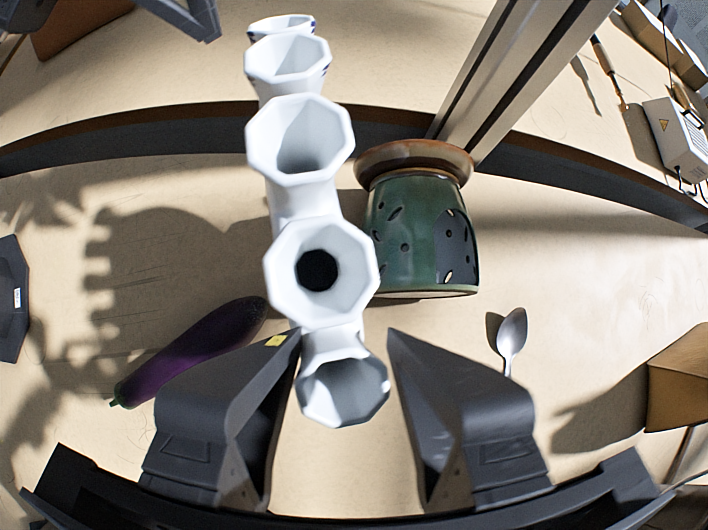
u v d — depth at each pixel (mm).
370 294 109
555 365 370
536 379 364
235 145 564
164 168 368
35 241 327
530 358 369
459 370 89
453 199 283
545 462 58
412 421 105
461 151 284
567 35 175
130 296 335
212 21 123
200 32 125
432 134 417
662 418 314
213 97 394
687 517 116
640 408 370
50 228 334
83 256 335
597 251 409
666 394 319
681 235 451
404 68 431
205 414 65
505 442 65
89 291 329
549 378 366
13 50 400
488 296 378
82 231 341
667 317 408
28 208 333
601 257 408
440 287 259
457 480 65
